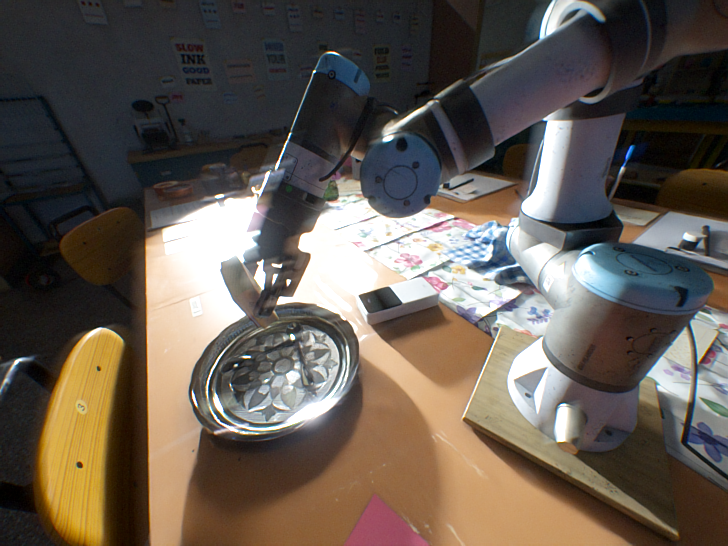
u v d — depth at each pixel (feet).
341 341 1.546
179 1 8.095
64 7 7.045
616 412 0.954
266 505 0.960
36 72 7.232
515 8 16.572
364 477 1.011
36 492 0.968
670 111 6.868
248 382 1.373
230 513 0.947
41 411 4.072
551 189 1.036
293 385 1.343
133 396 1.777
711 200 3.254
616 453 0.991
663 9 0.513
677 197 3.467
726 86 11.529
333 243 2.592
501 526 0.878
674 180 3.449
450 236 2.560
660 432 1.039
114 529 1.127
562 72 0.591
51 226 2.918
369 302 1.685
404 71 12.984
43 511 0.938
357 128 0.971
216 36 8.860
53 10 6.974
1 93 7.072
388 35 11.861
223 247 2.661
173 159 8.157
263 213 1.031
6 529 2.935
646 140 13.663
